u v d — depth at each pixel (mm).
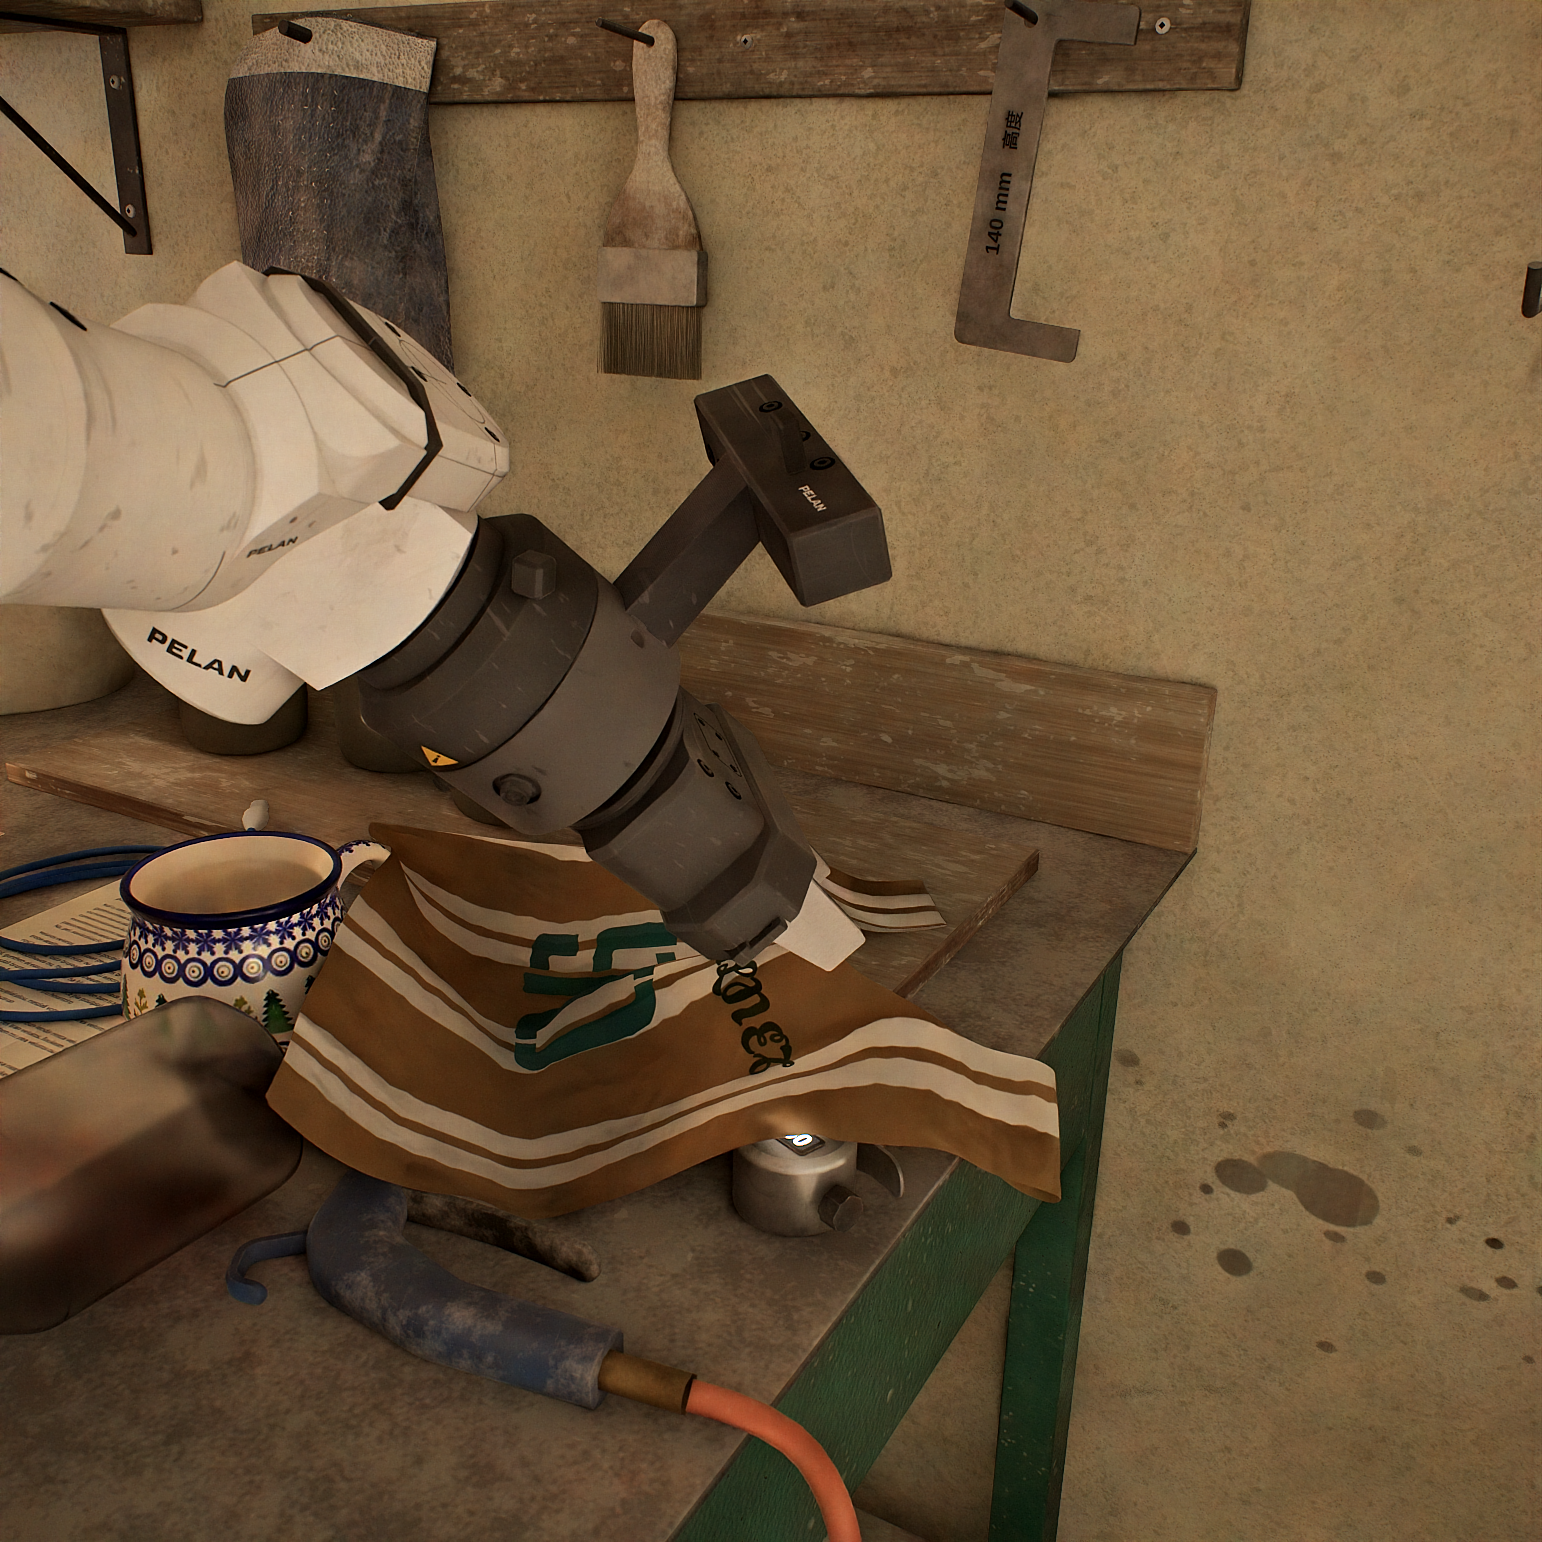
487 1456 457
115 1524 431
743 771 554
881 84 863
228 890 681
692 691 1044
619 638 490
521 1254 539
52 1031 684
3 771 992
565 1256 527
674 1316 517
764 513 470
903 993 715
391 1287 499
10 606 1070
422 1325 486
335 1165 594
